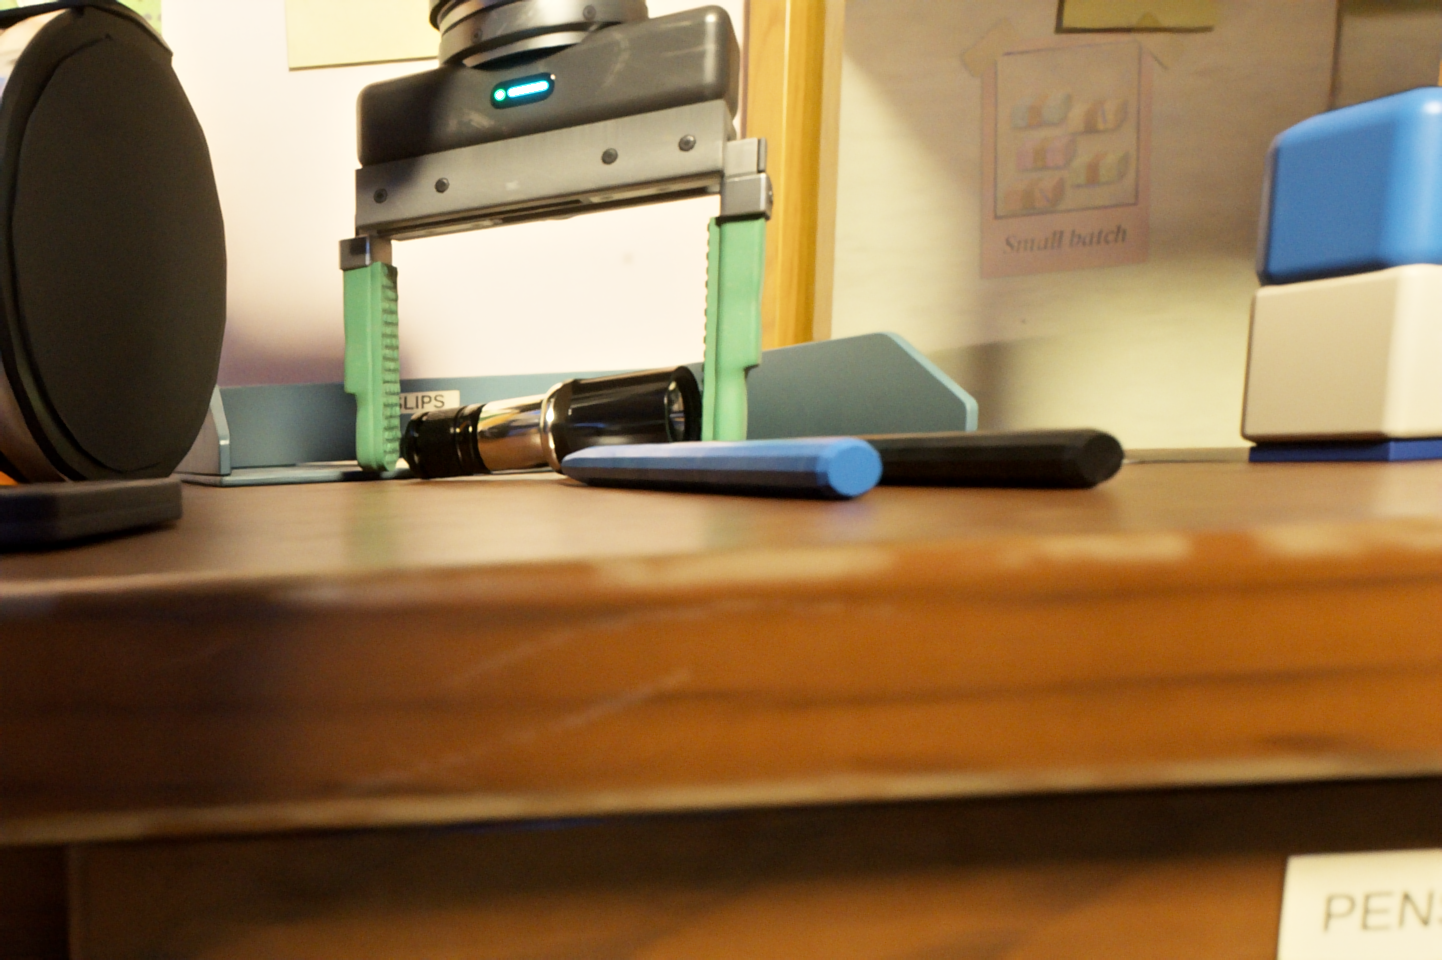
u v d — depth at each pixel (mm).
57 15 284
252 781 113
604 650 112
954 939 144
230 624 111
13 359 277
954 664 113
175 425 349
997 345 692
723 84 316
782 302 652
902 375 479
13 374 279
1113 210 682
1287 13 670
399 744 113
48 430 292
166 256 335
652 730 113
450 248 694
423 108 360
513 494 265
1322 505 134
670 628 112
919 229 682
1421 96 219
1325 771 116
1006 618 113
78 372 299
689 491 240
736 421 337
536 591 112
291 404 669
